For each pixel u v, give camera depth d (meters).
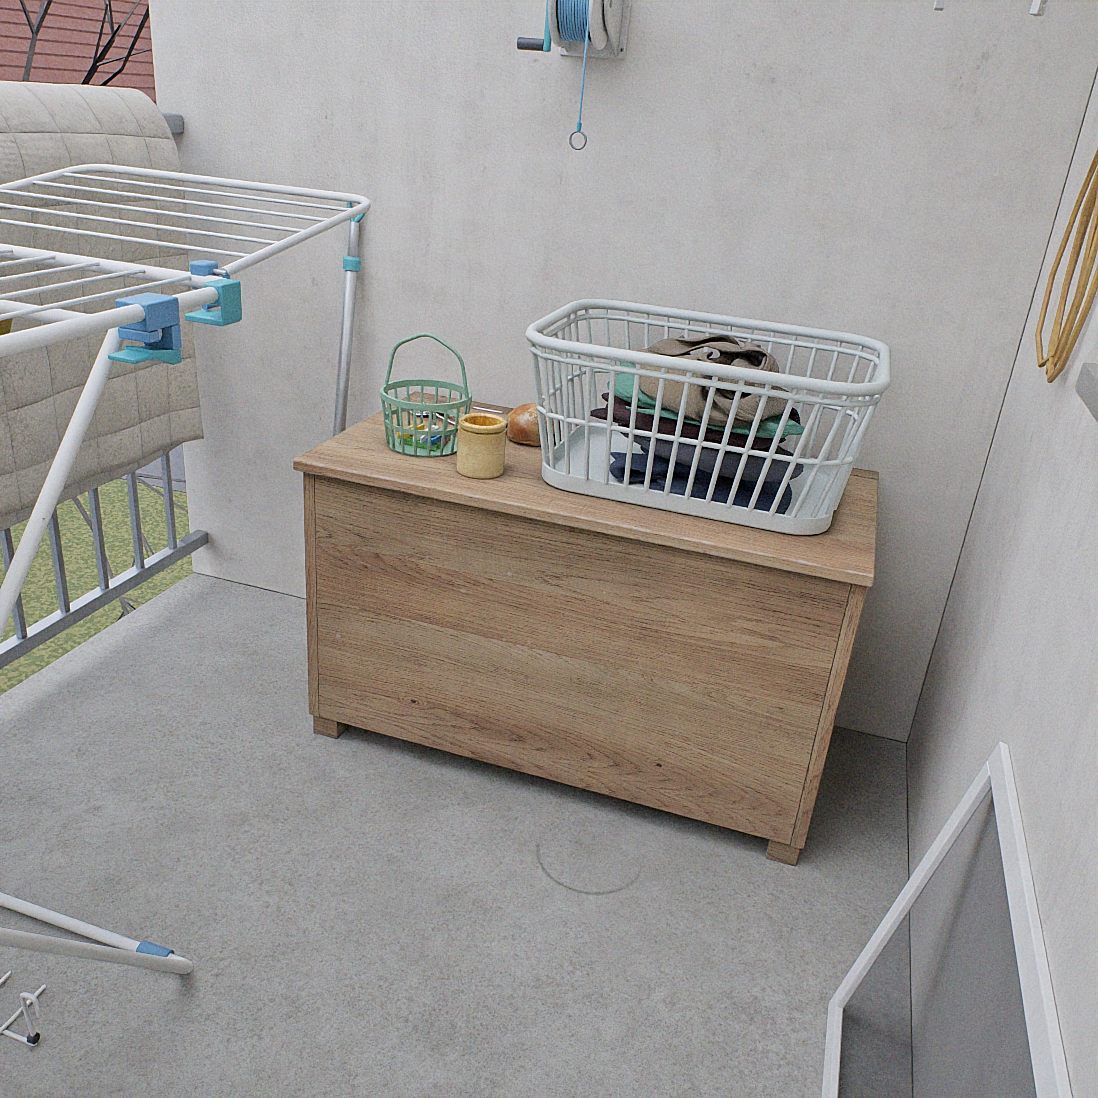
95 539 1.974
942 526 1.773
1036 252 1.565
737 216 1.684
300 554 2.250
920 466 1.745
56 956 1.336
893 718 1.944
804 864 1.617
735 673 1.503
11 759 1.697
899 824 1.729
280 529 2.241
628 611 1.521
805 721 1.497
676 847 1.630
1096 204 1.145
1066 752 0.918
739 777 1.571
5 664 1.789
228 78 1.876
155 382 1.894
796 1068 1.270
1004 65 1.485
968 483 1.731
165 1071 1.196
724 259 1.717
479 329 1.908
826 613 1.420
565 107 1.705
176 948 1.363
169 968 1.239
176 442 1.986
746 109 1.618
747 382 1.510
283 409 2.117
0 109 1.489
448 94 1.759
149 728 1.807
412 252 1.892
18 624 1.815
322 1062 1.224
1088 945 0.761
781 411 1.512
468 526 1.553
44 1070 1.185
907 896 1.229
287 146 1.890
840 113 1.577
